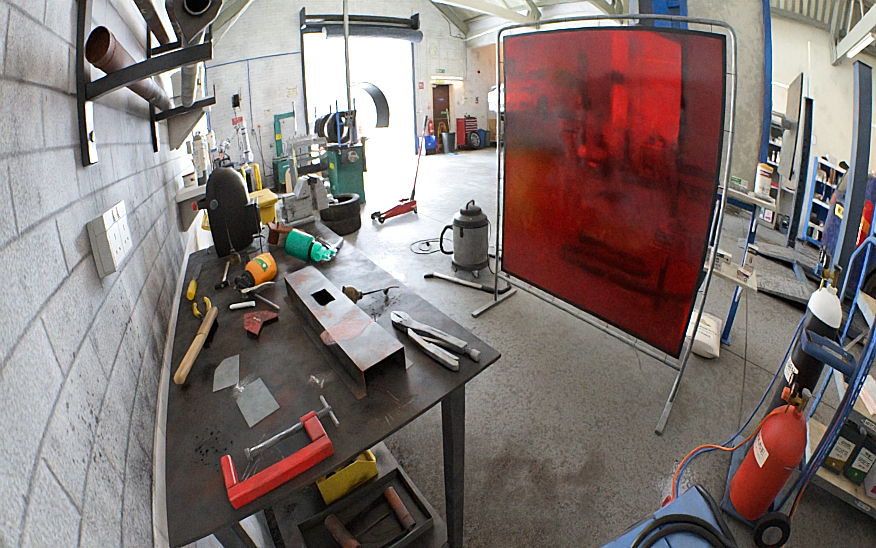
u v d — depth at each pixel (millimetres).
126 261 453
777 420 728
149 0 427
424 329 658
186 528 275
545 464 1356
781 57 3272
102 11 266
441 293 2756
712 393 1502
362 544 891
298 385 542
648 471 1209
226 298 818
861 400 482
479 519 1159
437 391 535
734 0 1193
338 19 7208
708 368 1686
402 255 3464
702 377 1633
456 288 2819
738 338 1870
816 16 2034
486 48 11133
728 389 1488
